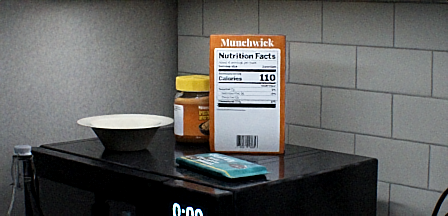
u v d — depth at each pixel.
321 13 1.533
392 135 1.448
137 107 1.747
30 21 1.557
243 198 1.178
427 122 1.397
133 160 1.365
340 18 1.505
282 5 1.595
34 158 1.451
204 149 1.462
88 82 1.658
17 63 1.546
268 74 1.408
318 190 1.287
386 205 1.468
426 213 1.412
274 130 1.418
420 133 1.409
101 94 1.682
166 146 1.488
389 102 1.447
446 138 1.374
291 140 1.607
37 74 1.577
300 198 1.260
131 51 1.724
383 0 1.438
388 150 1.456
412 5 1.399
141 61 1.744
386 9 1.436
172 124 1.815
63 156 1.403
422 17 1.388
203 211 1.164
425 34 1.386
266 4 1.623
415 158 1.419
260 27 1.638
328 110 1.540
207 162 1.285
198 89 1.490
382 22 1.444
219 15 1.712
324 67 1.539
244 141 1.424
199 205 1.170
